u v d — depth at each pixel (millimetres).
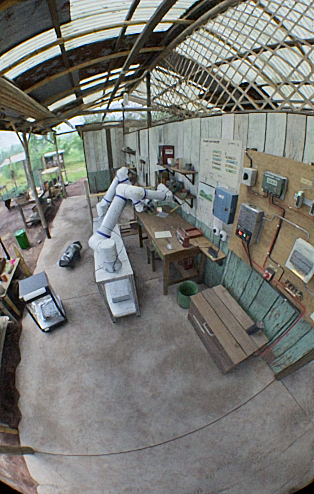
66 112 3631
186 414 959
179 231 1995
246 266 1505
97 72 2172
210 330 1391
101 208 2379
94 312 2000
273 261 1126
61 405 924
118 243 2017
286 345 1029
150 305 2122
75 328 1765
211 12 658
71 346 1547
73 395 1054
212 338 1375
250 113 1021
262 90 2170
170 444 694
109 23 835
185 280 2276
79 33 760
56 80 1727
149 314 2000
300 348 877
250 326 1242
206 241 2037
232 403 984
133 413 976
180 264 2480
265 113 896
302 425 474
